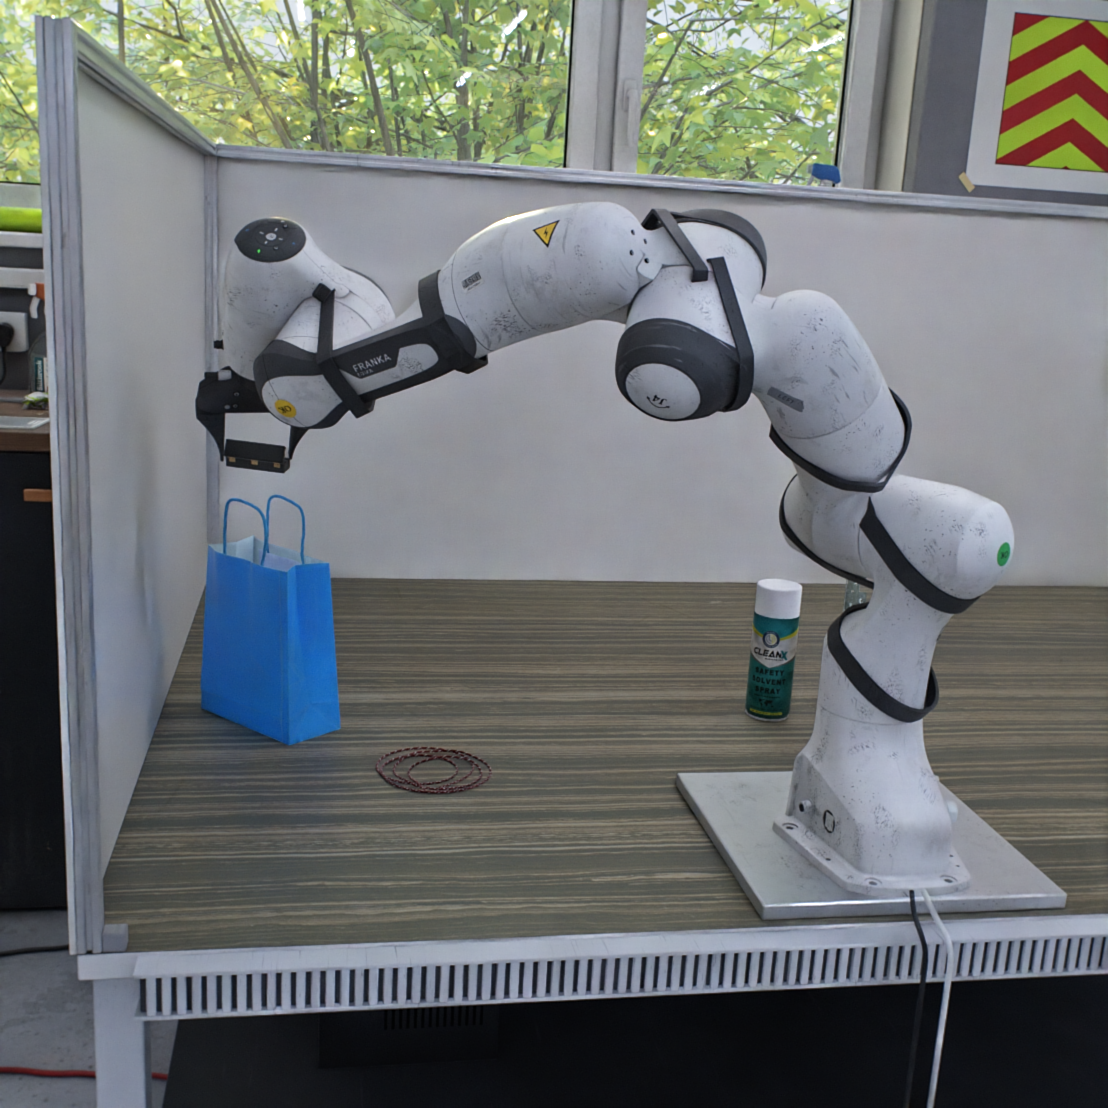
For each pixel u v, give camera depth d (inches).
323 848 52.10
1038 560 103.61
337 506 92.69
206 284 86.72
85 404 39.46
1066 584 104.58
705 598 94.28
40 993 89.57
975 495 49.17
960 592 48.95
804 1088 69.16
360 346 47.90
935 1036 74.58
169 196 66.51
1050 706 74.77
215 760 60.17
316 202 87.41
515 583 95.37
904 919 49.12
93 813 42.37
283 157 85.62
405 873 50.43
